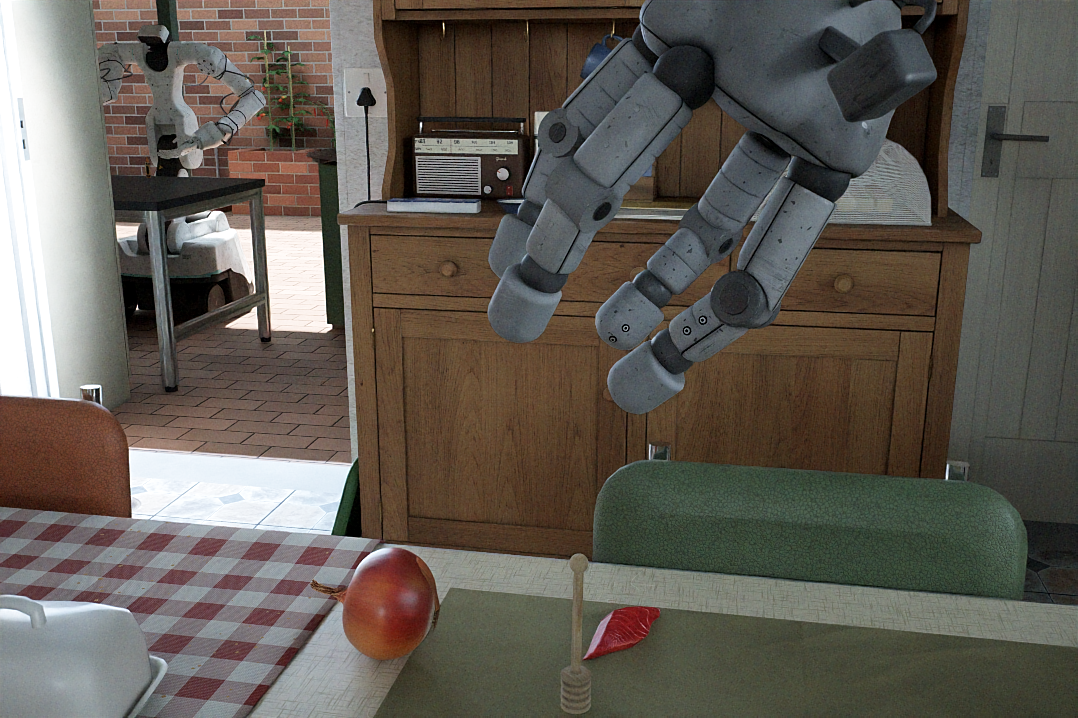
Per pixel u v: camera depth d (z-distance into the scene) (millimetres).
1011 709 712
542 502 2398
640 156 381
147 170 4577
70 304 3510
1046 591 2464
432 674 753
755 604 853
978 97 2411
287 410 3764
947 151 2249
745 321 405
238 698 722
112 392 3771
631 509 918
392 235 2300
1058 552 2662
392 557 756
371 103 2631
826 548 888
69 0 3423
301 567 908
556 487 2382
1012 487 2814
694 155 2537
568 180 387
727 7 377
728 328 412
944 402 2159
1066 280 2664
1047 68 2548
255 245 4583
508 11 2306
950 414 2163
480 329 2313
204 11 8755
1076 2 2500
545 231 398
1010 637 803
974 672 755
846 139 381
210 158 9080
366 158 2730
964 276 2088
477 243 2263
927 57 314
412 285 2317
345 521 2518
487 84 2589
